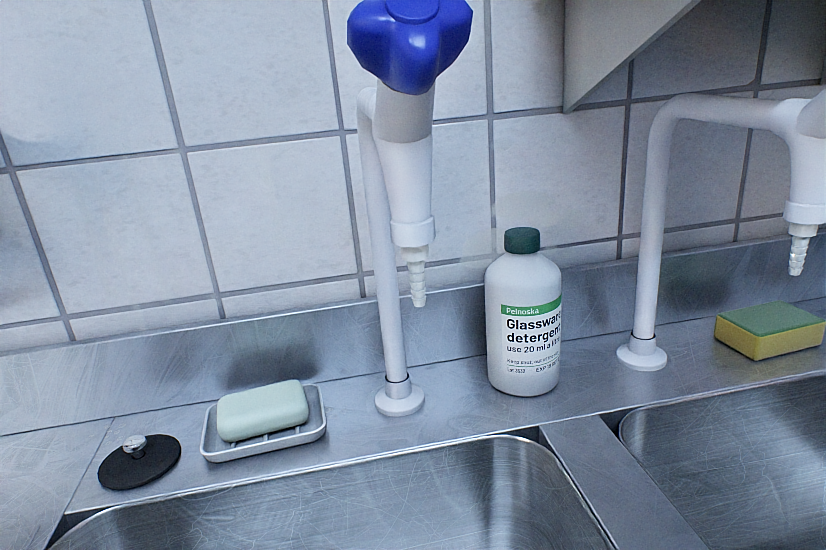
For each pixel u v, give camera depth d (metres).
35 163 0.495
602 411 0.524
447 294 0.600
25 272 0.527
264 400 0.524
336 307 0.583
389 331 0.525
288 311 0.580
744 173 0.628
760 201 0.644
